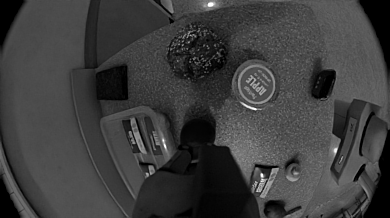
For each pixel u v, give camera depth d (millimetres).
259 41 185
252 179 238
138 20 578
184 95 255
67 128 236
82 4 224
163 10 902
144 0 623
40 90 152
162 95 271
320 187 859
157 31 242
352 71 482
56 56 192
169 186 53
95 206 242
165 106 274
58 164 181
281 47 173
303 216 990
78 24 243
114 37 424
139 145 310
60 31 180
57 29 165
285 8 143
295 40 157
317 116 170
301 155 196
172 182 55
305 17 130
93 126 316
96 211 236
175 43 198
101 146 331
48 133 172
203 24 195
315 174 185
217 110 240
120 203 327
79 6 215
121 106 322
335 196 706
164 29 236
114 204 314
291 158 206
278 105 199
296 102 185
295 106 187
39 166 118
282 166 216
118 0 405
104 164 324
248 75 168
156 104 281
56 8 121
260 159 231
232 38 200
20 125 81
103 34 364
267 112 209
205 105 245
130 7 501
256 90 169
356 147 114
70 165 218
